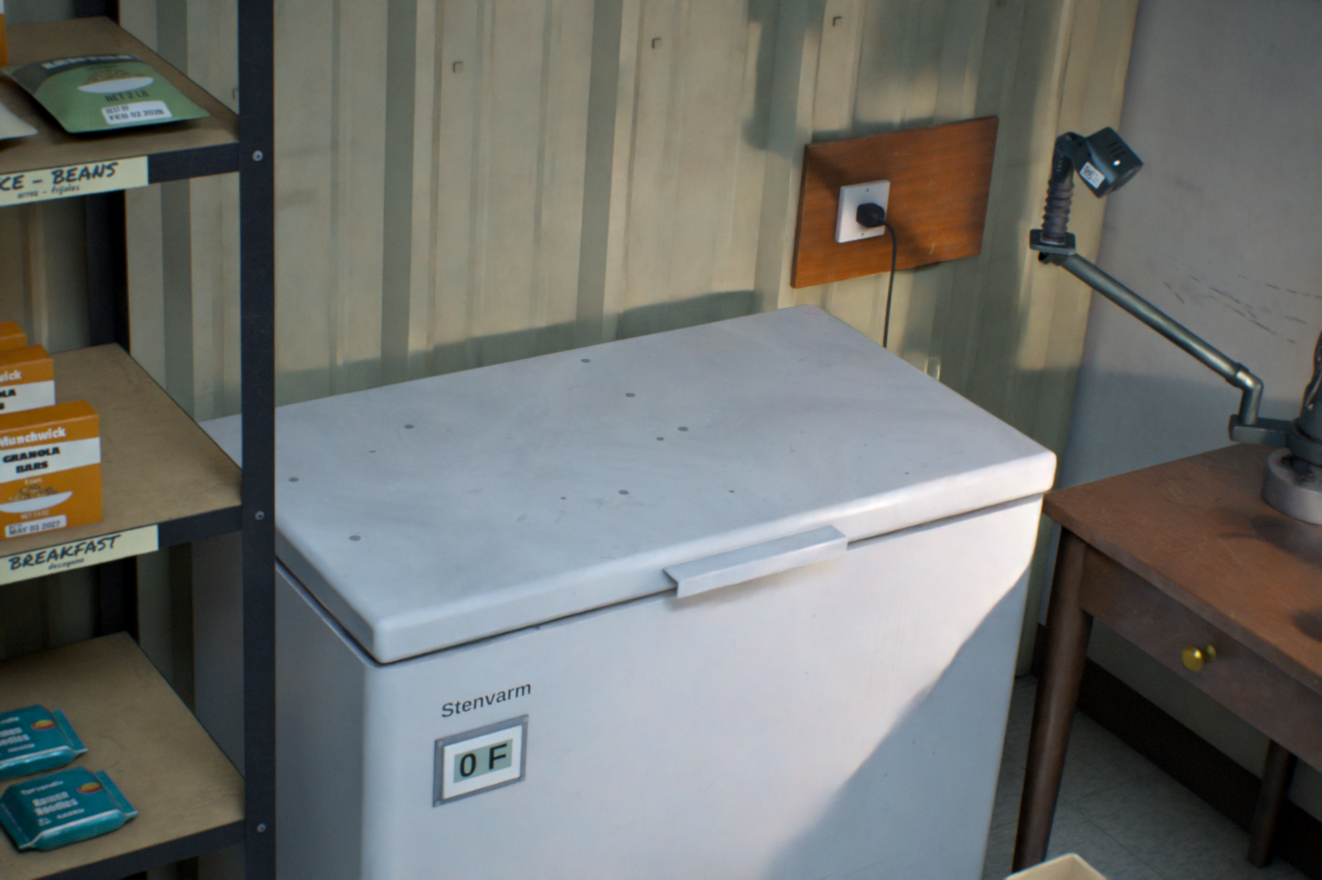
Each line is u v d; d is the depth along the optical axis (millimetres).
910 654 3018
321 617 2653
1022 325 3819
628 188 3250
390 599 2570
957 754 3154
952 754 3148
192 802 2753
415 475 2835
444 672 2604
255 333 2469
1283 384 3537
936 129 3489
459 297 3197
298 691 2755
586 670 2720
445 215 3130
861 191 3442
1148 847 3718
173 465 2621
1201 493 3162
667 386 3111
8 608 3014
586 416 3013
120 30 2675
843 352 3250
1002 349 3822
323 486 2793
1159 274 3716
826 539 2802
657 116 3253
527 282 3249
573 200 3234
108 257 2851
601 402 3053
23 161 2279
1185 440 3736
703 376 3147
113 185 2314
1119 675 3975
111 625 3069
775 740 2946
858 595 2919
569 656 2696
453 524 2732
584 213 3250
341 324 3107
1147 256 3732
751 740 2921
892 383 3169
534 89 3125
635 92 3194
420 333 3152
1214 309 3629
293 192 2991
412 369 3169
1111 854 3694
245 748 2686
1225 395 3643
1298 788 3668
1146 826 3769
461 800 2697
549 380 3102
